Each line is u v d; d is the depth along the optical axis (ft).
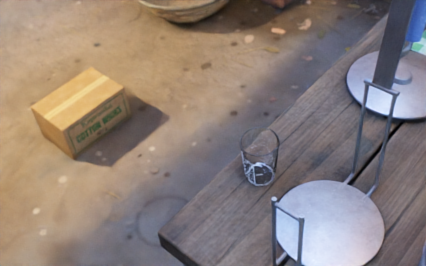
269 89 5.759
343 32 6.366
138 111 5.696
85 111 5.129
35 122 5.717
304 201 1.731
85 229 4.669
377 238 1.610
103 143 5.402
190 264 1.669
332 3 6.804
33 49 6.690
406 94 1.999
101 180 5.054
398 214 1.679
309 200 1.732
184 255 1.658
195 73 6.066
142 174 5.062
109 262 4.412
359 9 6.673
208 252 1.643
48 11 7.302
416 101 1.974
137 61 6.322
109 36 6.744
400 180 1.772
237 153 5.143
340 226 1.652
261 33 6.500
